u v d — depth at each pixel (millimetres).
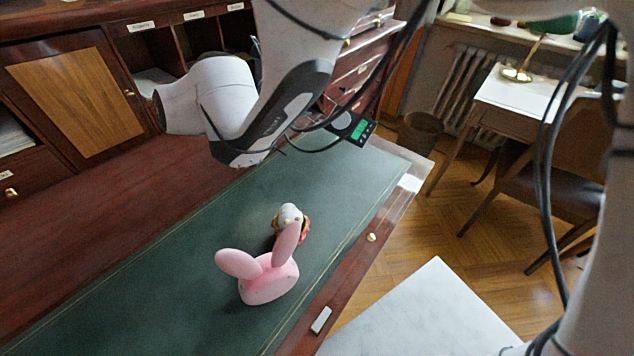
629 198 127
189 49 830
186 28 778
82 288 410
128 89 580
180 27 776
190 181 582
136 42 704
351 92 1065
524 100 1066
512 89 1135
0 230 473
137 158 626
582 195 1017
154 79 703
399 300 511
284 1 198
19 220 490
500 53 1500
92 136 564
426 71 1898
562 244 1108
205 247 470
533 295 1180
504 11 130
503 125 1077
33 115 474
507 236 1401
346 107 243
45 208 512
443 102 1812
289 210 442
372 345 455
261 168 623
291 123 328
